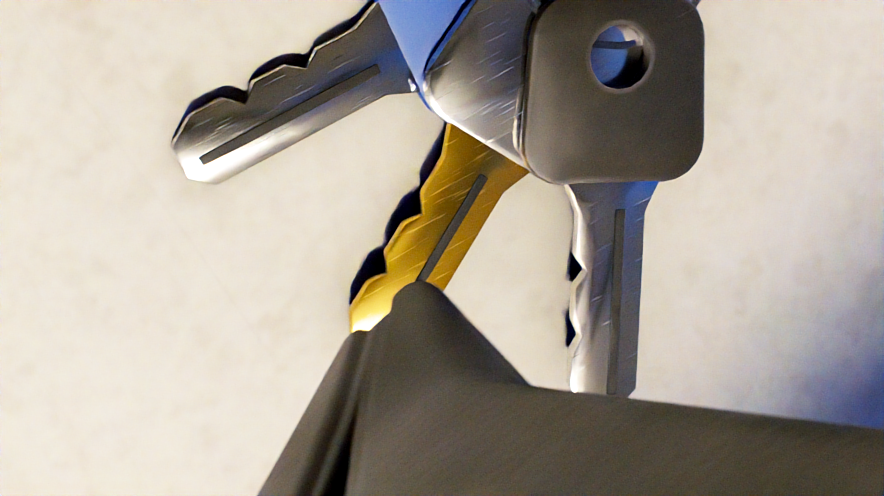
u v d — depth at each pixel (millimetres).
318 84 194
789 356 222
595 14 196
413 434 59
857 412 226
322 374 204
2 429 195
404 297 84
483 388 57
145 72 190
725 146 212
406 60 196
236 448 203
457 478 51
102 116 190
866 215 220
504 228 207
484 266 207
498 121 198
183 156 191
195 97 192
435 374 64
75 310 194
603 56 200
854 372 225
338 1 195
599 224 202
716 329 218
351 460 66
